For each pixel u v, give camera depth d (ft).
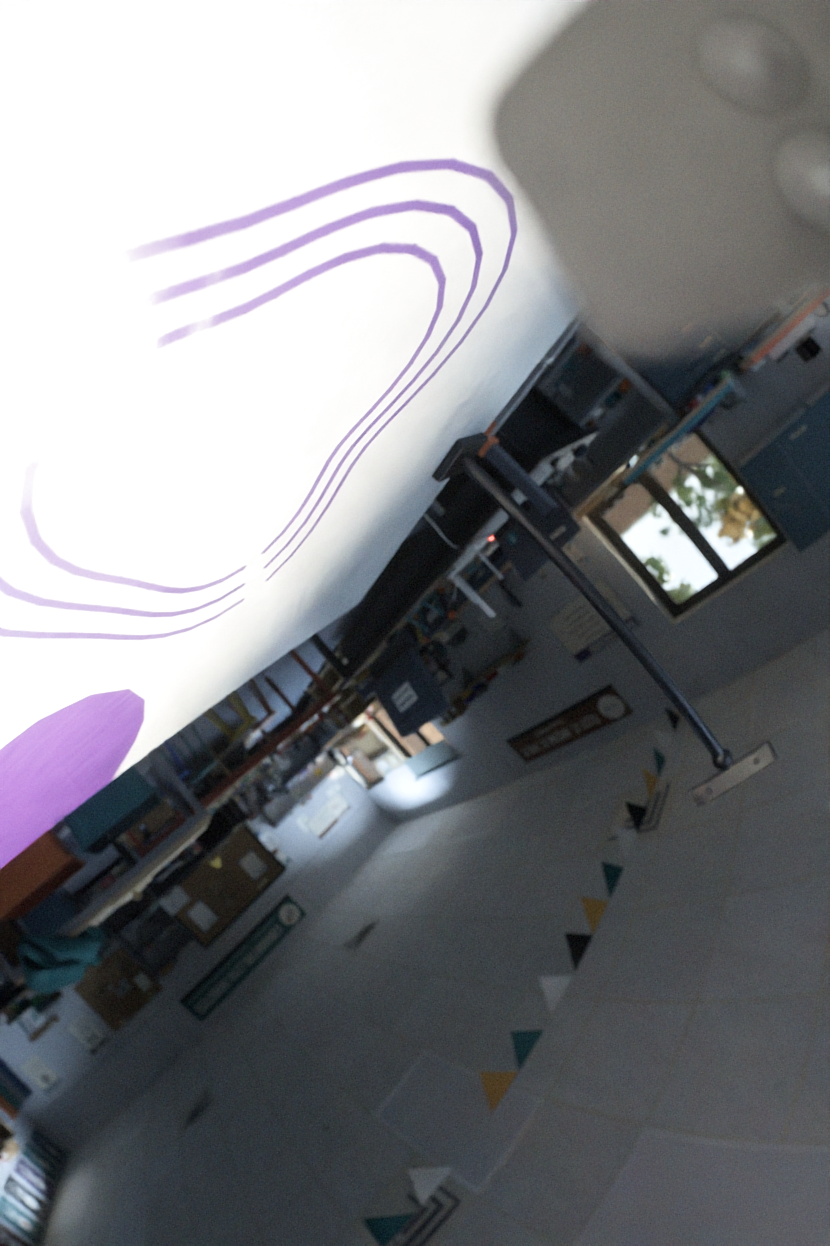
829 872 4.595
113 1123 11.635
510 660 15.387
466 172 0.478
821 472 6.746
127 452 0.542
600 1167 3.252
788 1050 2.987
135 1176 7.142
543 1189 3.356
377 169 0.399
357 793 27.870
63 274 0.271
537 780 17.282
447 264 0.674
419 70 0.269
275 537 1.149
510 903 11.336
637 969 6.272
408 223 0.525
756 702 9.515
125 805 4.427
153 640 1.049
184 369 0.503
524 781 18.251
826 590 8.487
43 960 2.976
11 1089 9.665
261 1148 7.099
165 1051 15.724
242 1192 5.571
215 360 0.530
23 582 0.545
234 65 0.179
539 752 17.272
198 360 0.508
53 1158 8.395
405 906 16.209
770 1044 3.265
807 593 8.856
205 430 0.635
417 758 22.407
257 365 0.600
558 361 8.939
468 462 1.668
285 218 0.397
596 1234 2.234
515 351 1.235
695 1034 4.301
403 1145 5.544
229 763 17.420
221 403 0.612
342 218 0.449
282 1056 11.270
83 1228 4.283
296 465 0.937
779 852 5.787
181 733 11.153
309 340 0.632
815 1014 3.088
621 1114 3.900
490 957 9.775
